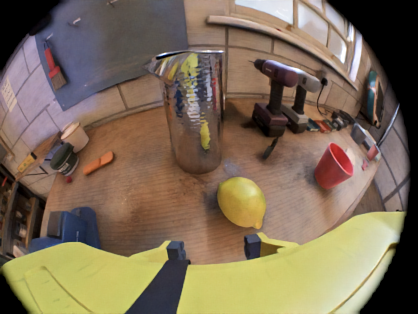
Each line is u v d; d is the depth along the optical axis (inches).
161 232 8.57
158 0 5.13
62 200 10.29
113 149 14.40
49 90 9.28
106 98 16.01
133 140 14.96
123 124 17.82
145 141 14.57
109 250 7.59
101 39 7.63
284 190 9.65
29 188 24.76
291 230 7.57
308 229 7.24
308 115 17.89
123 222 9.04
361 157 10.72
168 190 10.58
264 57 13.95
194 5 6.77
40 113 11.12
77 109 15.17
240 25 8.81
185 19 8.75
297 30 8.86
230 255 7.30
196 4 6.63
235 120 15.96
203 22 9.35
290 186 9.79
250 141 13.41
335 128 15.00
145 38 9.92
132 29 8.18
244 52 13.55
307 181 9.84
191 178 11.12
